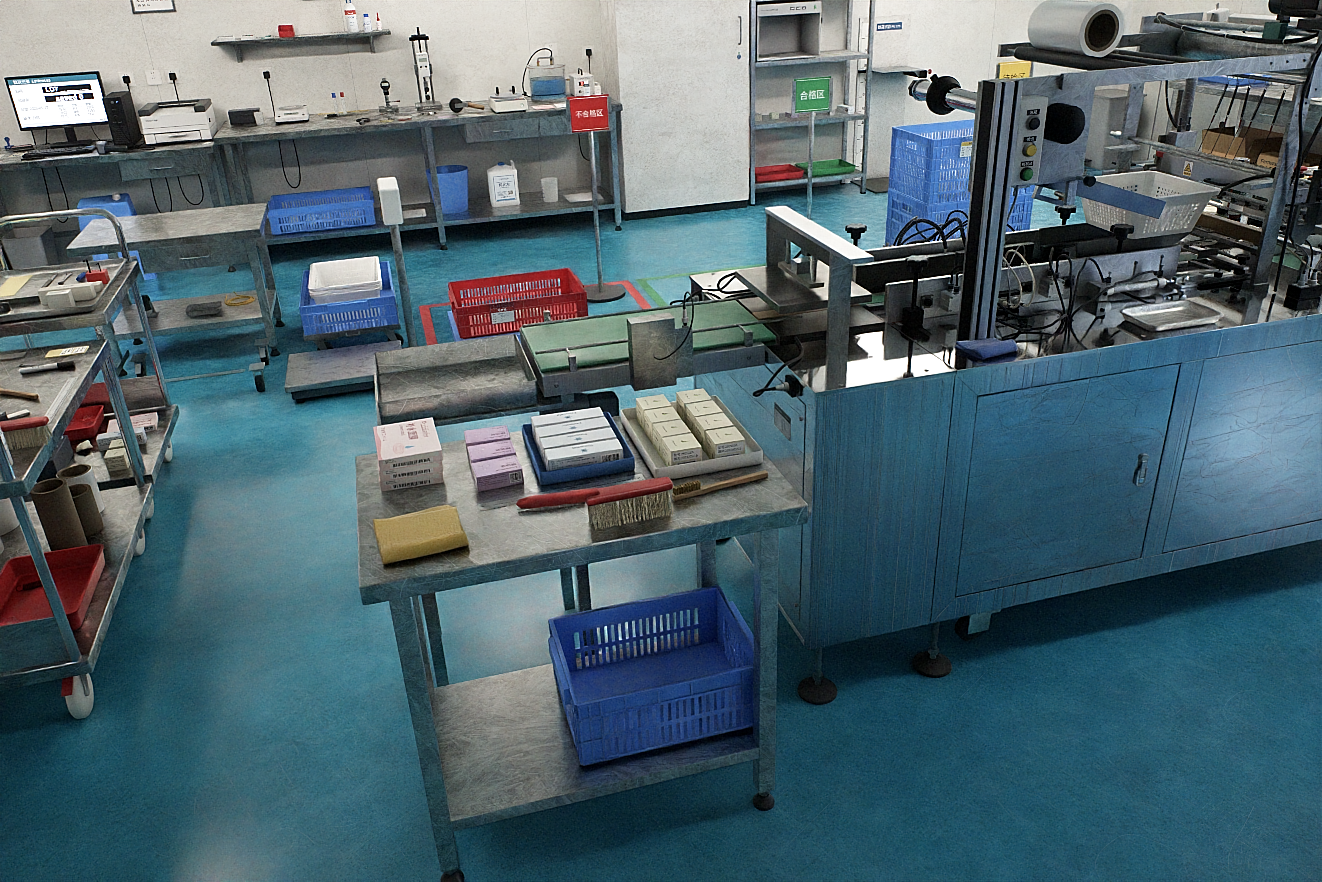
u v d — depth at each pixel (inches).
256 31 243.63
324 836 86.44
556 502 69.46
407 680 71.57
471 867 82.91
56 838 87.45
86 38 234.92
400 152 264.11
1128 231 100.55
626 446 79.85
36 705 103.27
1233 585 113.33
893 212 215.54
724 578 118.62
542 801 79.94
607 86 266.28
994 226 86.54
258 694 103.40
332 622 113.98
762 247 242.59
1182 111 114.97
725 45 256.82
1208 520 103.01
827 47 282.92
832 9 278.82
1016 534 96.62
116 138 229.13
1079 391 91.30
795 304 93.34
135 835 87.39
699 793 89.06
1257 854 80.92
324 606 116.83
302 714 100.41
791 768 91.28
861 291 95.82
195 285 233.49
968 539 95.23
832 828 85.00
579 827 86.19
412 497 75.99
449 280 228.93
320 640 111.09
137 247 174.50
